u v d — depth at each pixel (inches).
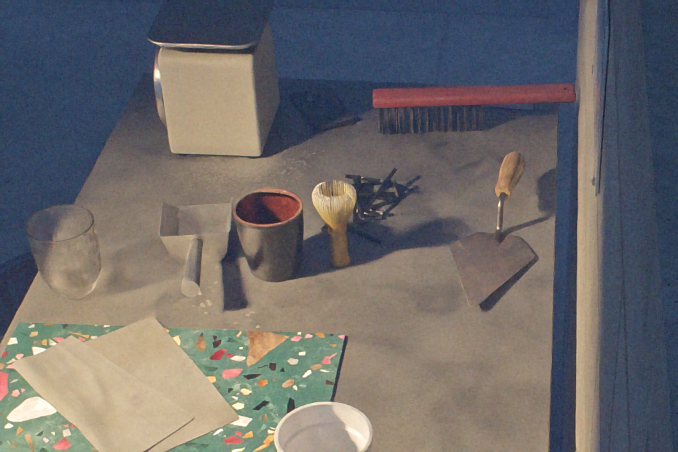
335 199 64.11
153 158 74.19
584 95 67.33
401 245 68.81
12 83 142.48
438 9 158.92
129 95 141.46
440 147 76.31
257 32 70.78
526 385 60.89
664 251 12.46
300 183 72.85
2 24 152.80
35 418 57.68
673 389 10.97
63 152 132.37
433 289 66.08
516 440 58.10
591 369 43.98
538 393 60.50
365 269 67.10
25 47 148.76
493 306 65.24
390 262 67.65
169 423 57.66
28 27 152.46
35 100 139.93
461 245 68.76
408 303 65.14
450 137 77.19
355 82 81.69
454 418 59.00
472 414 59.25
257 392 59.56
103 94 141.42
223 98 72.12
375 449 57.30
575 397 62.95
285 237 64.08
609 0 40.46
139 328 62.55
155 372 60.22
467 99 76.16
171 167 73.56
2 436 56.74
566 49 153.51
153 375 60.06
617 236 30.88
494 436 58.23
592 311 45.03
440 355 62.24
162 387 59.47
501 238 69.51
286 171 73.72
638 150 15.84
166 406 58.48
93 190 71.52
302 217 64.71
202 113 72.65
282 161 74.48
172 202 70.95
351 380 60.64
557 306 116.61
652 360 12.72
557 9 154.18
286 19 156.43
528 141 77.22
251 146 73.82
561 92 76.93
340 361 61.61
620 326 28.34
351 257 67.83
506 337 63.46
